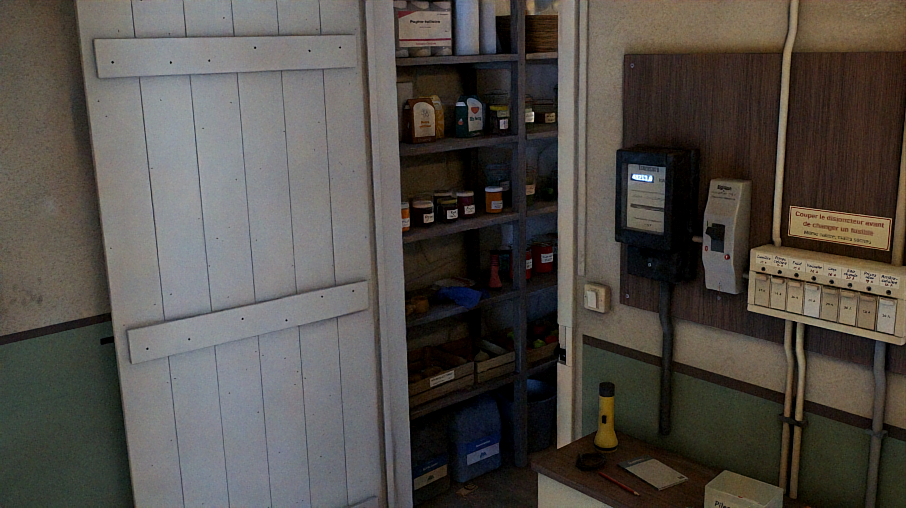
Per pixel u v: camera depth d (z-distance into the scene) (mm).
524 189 3583
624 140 2048
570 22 2114
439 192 3559
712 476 1980
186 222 2519
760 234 1824
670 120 1943
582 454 2073
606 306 2178
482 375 3616
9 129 2320
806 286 1684
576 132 2175
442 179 3720
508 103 3628
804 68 1694
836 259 1670
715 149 1870
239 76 2543
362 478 3064
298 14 2623
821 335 1761
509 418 3975
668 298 2014
